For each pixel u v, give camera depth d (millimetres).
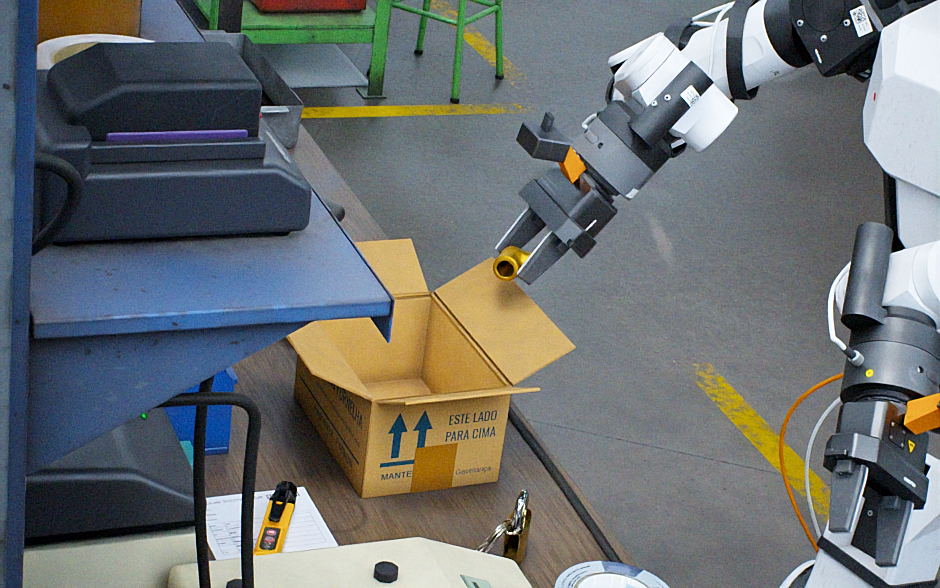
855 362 1734
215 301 1118
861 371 1733
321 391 2099
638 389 4129
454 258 4596
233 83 1170
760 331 4460
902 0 2139
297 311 1129
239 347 1142
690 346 4344
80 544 1710
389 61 5774
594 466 3817
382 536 1956
